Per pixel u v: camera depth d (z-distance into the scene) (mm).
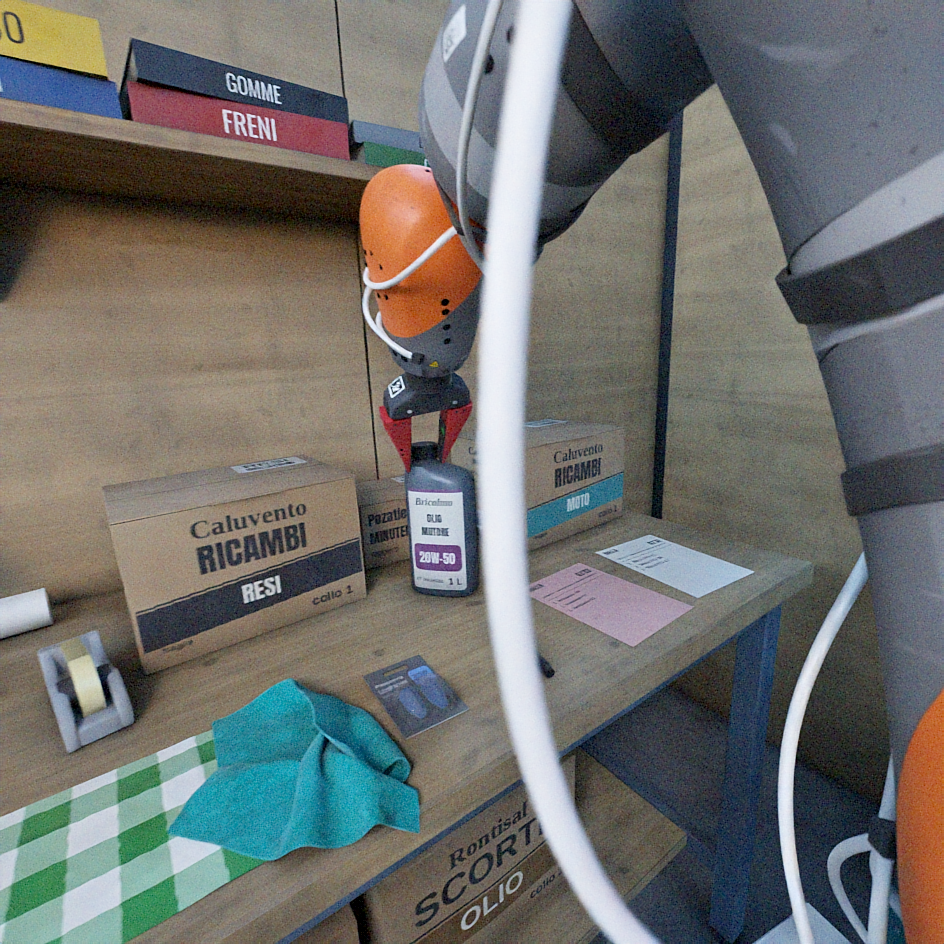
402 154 799
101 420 817
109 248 785
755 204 1330
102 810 434
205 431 907
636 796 1169
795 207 154
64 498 807
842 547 1303
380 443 1113
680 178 1480
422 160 820
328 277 986
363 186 784
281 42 871
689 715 1688
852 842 231
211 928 343
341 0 914
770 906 1115
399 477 1045
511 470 64
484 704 547
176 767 477
